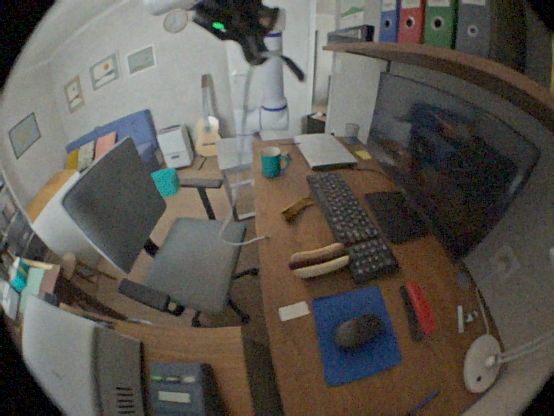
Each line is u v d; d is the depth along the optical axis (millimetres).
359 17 634
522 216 215
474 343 223
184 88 1736
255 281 1138
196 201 1687
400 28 259
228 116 2135
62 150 1305
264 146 913
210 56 1562
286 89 1911
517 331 149
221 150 1206
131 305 882
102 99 1369
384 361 261
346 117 1116
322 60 3782
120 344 186
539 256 149
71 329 111
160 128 1978
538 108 71
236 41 162
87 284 877
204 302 603
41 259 709
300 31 1438
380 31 325
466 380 160
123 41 1001
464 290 349
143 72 1408
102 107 1439
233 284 1113
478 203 246
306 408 204
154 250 792
